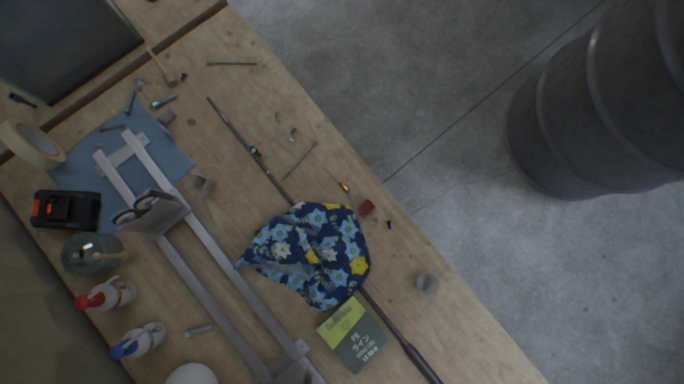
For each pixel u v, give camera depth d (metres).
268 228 0.688
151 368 0.672
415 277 0.712
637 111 0.941
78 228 0.679
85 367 0.604
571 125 1.178
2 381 0.472
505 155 1.587
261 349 0.683
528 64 1.655
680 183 1.593
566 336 1.481
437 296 0.708
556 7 1.703
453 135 1.594
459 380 0.686
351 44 1.643
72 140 0.731
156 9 0.779
